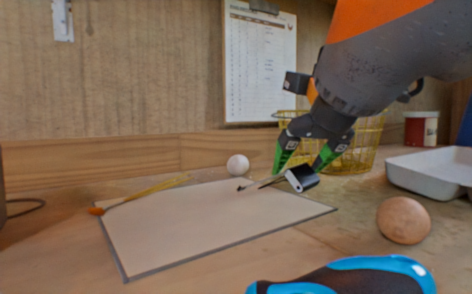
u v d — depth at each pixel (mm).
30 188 436
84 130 485
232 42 611
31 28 433
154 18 536
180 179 509
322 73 308
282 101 702
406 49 236
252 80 647
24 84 433
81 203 374
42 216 327
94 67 486
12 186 423
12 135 430
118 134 517
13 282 201
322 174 539
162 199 380
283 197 386
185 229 281
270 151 710
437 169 509
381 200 377
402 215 232
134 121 532
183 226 289
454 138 1381
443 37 220
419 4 212
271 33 667
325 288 147
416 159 480
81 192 425
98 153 486
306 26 769
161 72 553
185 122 591
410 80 270
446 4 207
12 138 431
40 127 449
